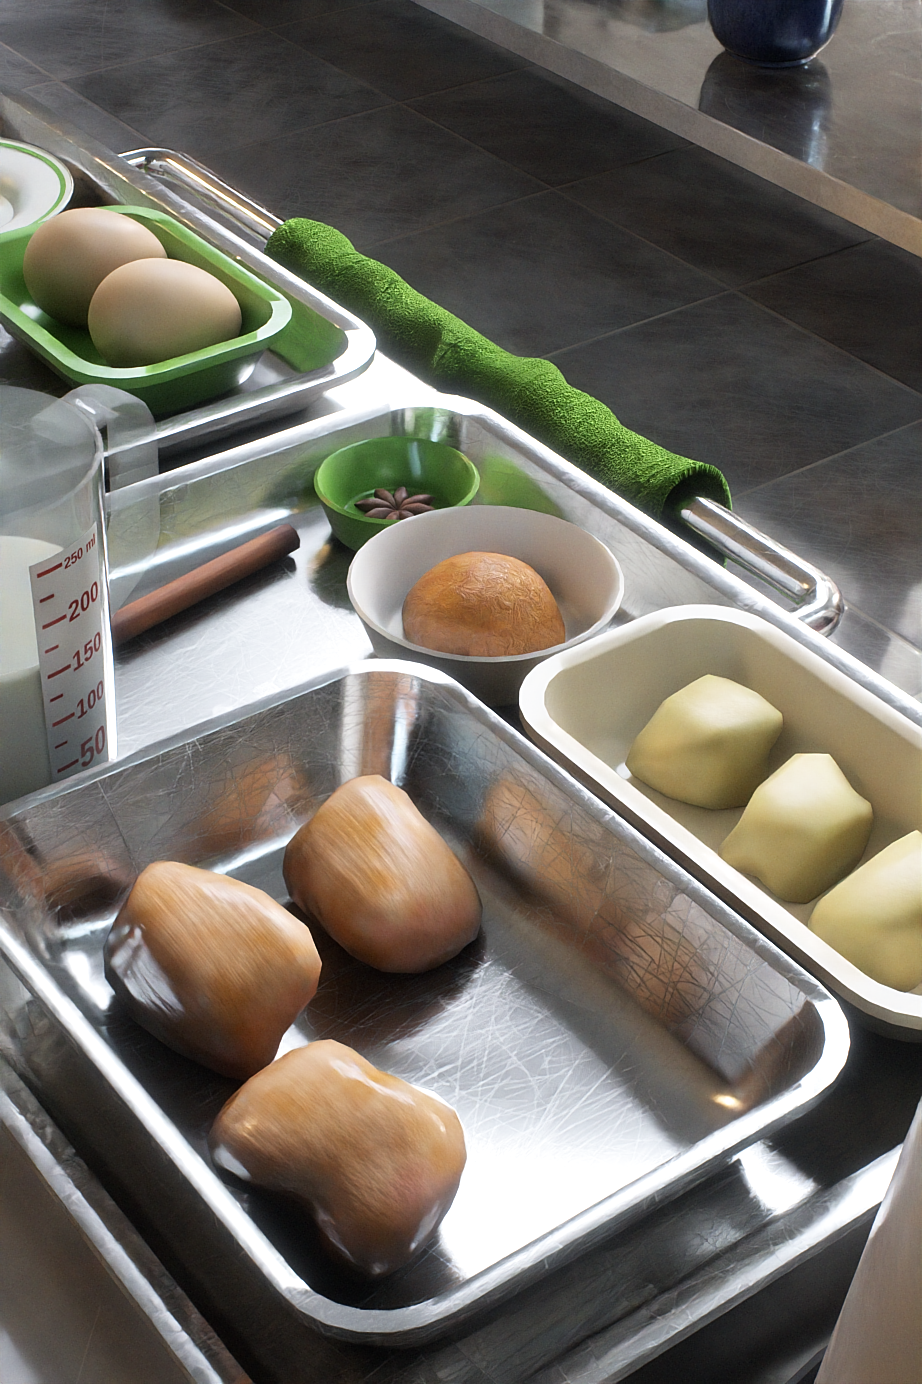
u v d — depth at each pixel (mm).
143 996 513
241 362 749
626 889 526
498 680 611
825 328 2511
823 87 2561
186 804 559
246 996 502
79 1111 506
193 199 2773
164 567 682
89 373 722
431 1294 463
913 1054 522
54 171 884
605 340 2484
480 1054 518
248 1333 457
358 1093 469
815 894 557
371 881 525
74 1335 459
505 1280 424
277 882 565
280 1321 461
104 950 529
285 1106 469
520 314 2532
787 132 2455
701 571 648
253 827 572
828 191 2373
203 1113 502
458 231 2704
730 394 2388
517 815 554
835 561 2131
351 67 3126
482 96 3045
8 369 784
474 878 564
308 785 578
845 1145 500
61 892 544
